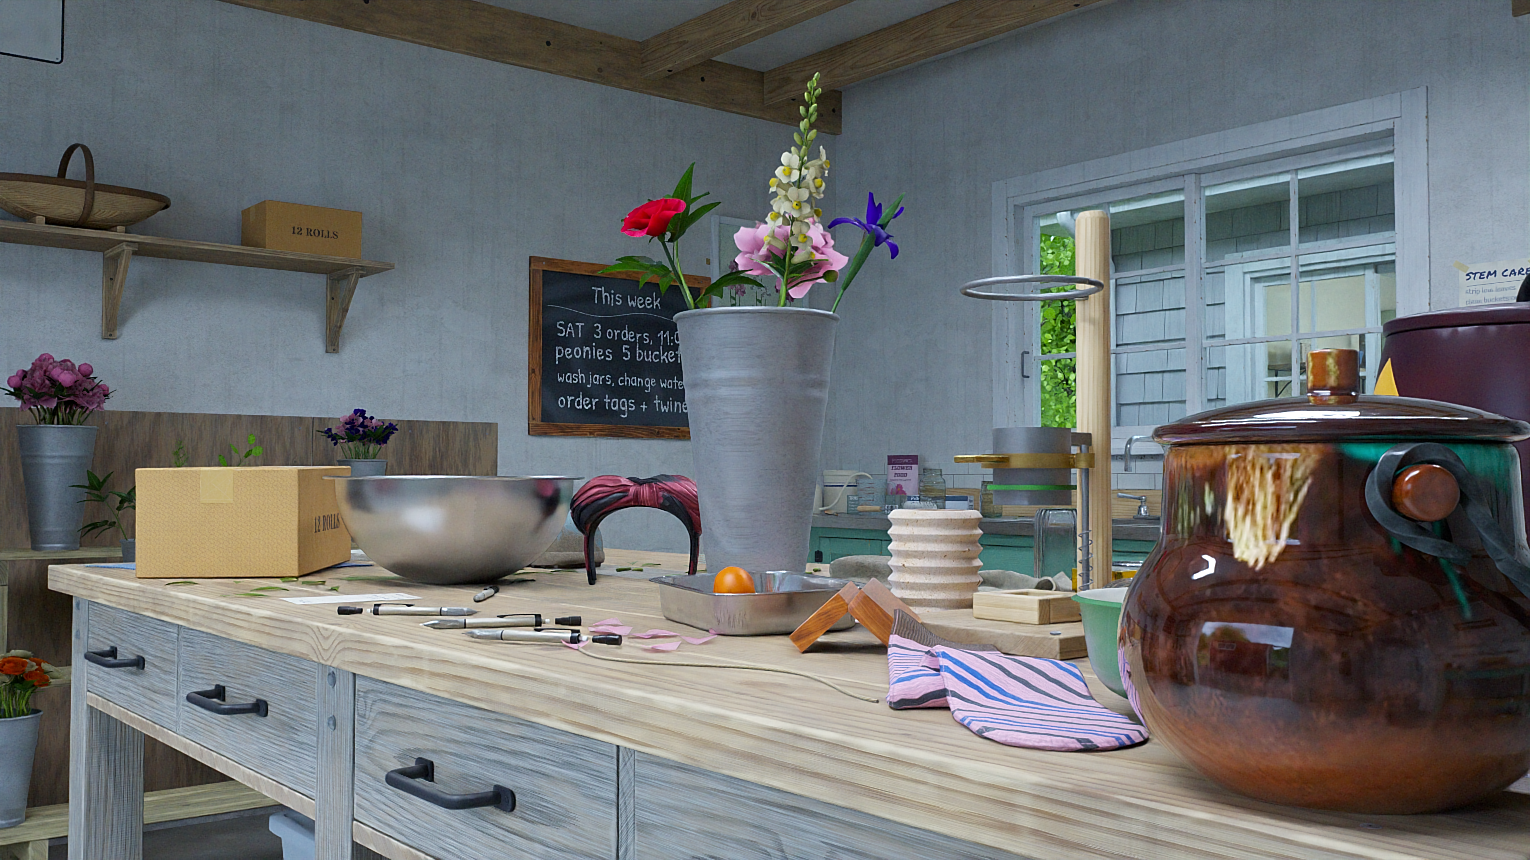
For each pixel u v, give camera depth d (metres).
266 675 1.486
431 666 1.100
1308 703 0.526
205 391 4.164
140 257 4.056
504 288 4.820
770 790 0.818
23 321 3.854
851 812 0.762
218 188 4.204
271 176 4.308
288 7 4.318
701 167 5.384
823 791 0.732
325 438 4.391
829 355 1.592
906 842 0.729
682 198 1.671
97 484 3.571
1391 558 0.533
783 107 5.612
